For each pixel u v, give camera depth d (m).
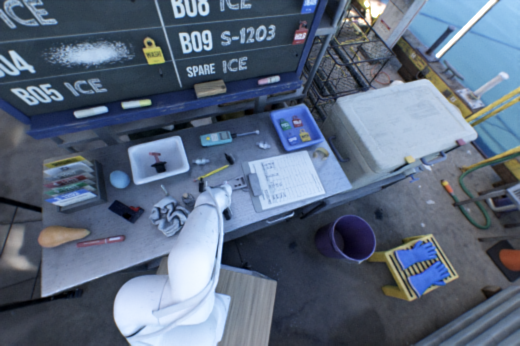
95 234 0.667
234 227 0.727
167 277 0.363
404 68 2.501
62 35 0.472
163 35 0.545
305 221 1.672
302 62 0.796
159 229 0.677
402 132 0.965
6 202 0.931
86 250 0.646
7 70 0.495
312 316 1.405
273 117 0.898
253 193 0.770
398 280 1.340
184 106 0.703
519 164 1.815
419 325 1.458
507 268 1.683
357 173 1.012
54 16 0.438
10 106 0.566
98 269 0.629
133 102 0.659
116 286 1.347
